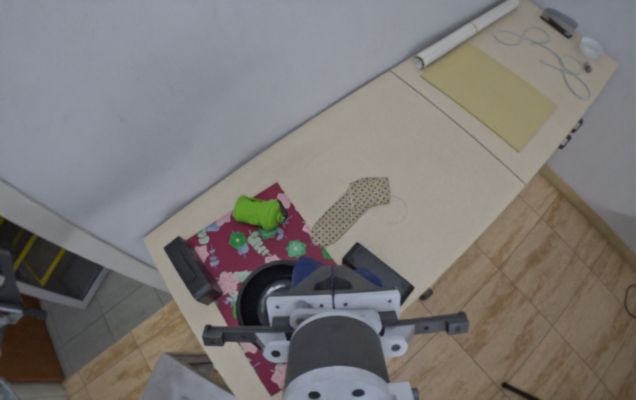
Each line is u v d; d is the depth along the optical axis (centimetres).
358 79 80.4
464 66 83.8
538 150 71.4
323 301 20.7
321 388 13.3
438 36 89.9
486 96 78.7
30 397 91.3
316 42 61.5
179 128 54.5
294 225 65.8
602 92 99.2
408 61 85.9
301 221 66.1
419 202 67.0
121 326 126.6
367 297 20.6
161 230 67.0
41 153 38.2
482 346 117.1
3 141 32.6
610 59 86.7
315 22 57.3
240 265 62.6
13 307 32.4
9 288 32.6
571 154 128.1
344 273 26.4
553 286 125.0
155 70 43.4
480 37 90.5
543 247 133.4
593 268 126.4
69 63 33.4
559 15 88.9
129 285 135.2
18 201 38.5
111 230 59.2
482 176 69.0
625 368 103.9
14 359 92.7
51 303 131.1
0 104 29.5
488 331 119.6
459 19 90.3
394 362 117.3
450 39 84.2
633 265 122.6
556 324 117.5
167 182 61.7
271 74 60.2
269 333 20.1
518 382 108.8
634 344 107.9
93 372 116.7
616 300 118.3
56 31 29.5
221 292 58.2
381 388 13.4
